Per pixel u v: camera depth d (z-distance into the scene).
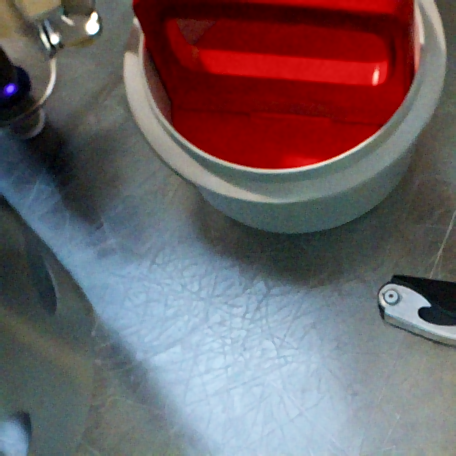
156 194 0.500
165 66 0.465
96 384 0.476
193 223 0.495
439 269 0.483
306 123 0.486
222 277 0.487
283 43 0.500
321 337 0.477
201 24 0.495
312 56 0.497
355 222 0.491
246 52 0.500
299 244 0.490
